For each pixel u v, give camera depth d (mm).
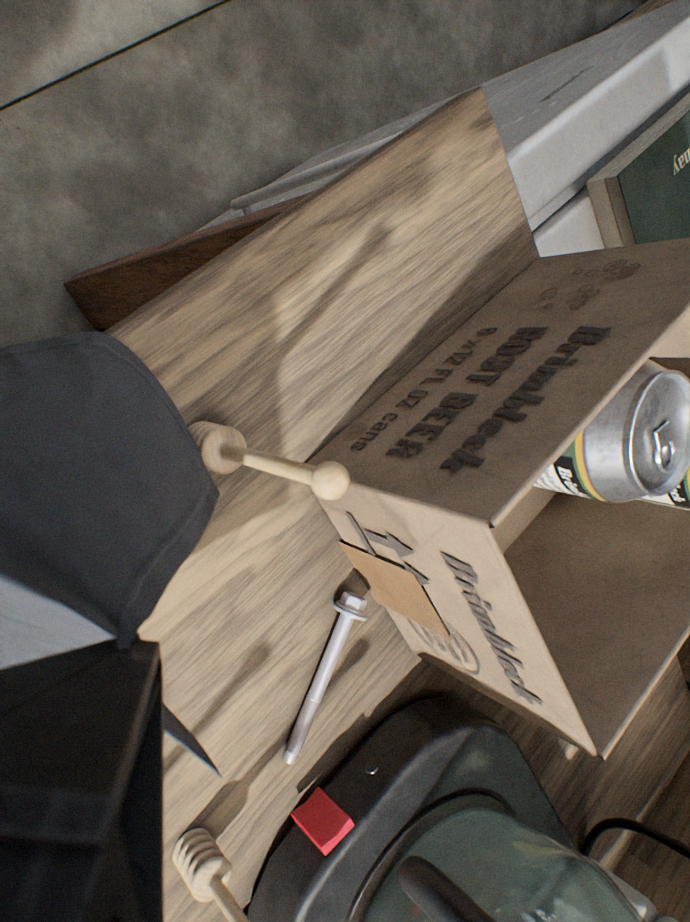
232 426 304
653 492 280
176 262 701
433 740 354
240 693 326
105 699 110
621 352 272
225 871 304
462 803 366
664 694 579
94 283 959
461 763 366
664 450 287
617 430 268
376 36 1360
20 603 178
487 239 380
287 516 328
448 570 274
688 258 311
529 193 486
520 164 477
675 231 538
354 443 316
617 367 265
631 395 268
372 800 337
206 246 627
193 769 317
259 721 335
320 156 1178
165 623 298
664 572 351
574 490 297
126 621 155
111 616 157
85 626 174
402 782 341
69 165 1065
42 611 177
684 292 288
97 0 1055
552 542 408
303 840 338
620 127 535
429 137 345
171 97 1142
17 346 290
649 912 403
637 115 546
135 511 196
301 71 1275
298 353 318
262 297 303
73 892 67
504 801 394
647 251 338
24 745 87
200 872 297
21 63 1008
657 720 578
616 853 569
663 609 333
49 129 1042
